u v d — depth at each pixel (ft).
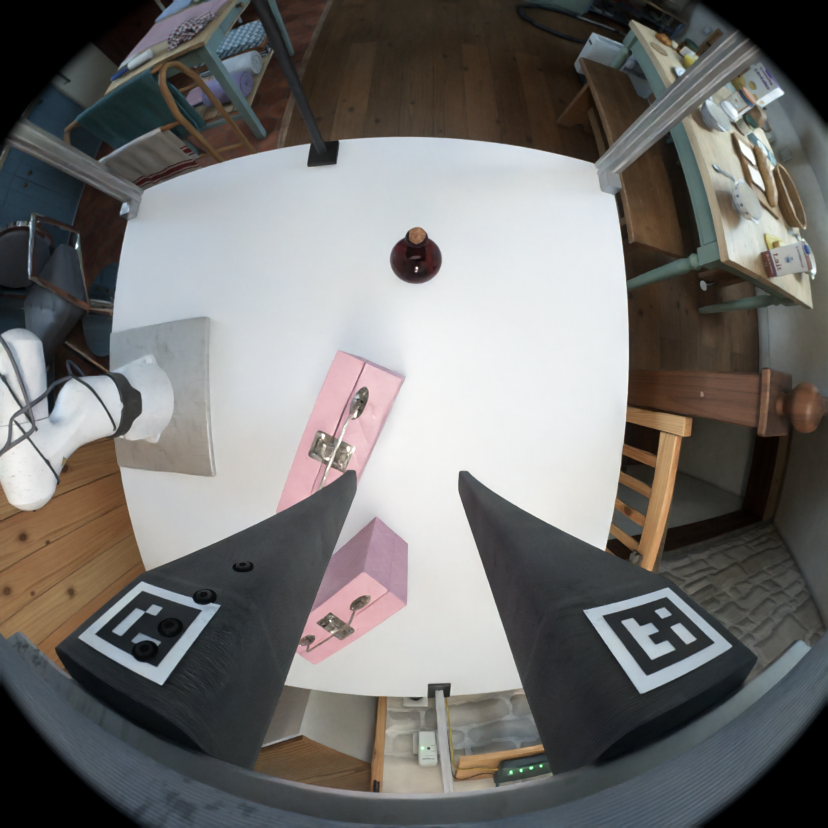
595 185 1.719
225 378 1.828
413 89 3.819
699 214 2.266
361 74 3.723
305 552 0.195
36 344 0.714
